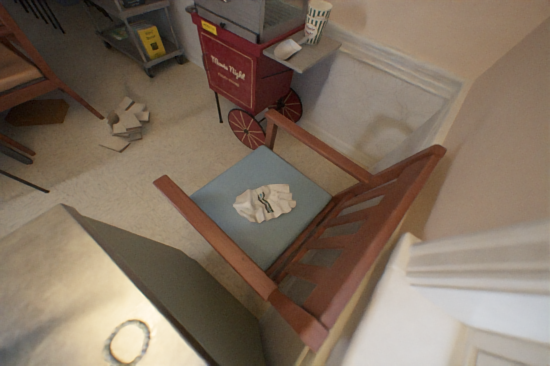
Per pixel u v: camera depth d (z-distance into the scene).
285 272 0.637
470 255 0.244
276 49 0.853
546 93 0.373
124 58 2.009
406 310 0.302
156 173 1.387
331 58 1.178
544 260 0.178
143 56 1.695
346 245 0.448
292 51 0.893
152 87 1.829
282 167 0.962
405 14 0.856
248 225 0.804
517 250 0.202
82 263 0.349
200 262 1.128
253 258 0.742
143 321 0.317
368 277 0.421
